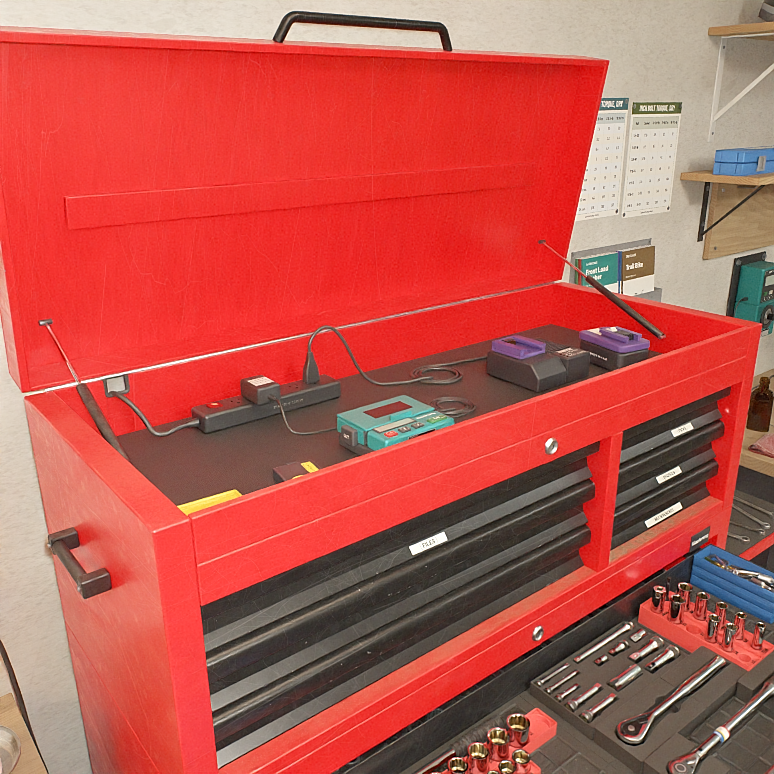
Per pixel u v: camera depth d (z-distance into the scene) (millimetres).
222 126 1158
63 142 1029
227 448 1125
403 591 1045
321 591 936
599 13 1705
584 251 1894
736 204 2251
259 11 1220
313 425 1204
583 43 1699
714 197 2178
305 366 1287
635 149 1911
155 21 1126
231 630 866
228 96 1144
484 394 1328
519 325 1695
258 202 1241
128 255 1154
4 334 1085
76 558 1032
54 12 1042
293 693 934
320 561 904
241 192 1214
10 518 1188
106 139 1062
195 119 1128
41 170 1027
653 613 1370
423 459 940
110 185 1092
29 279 1079
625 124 1860
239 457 1095
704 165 2127
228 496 970
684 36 1917
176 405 1224
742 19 2054
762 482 2095
